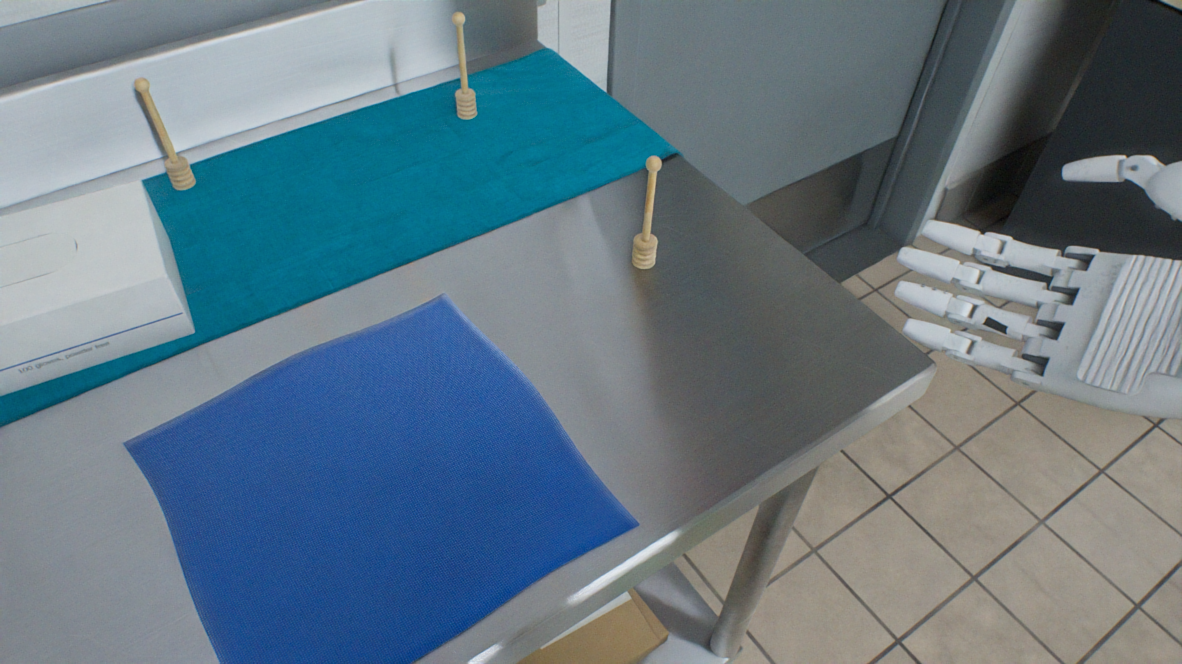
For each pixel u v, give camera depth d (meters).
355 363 0.620
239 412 0.587
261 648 0.475
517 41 0.940
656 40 1.264
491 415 0.592
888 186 1.998
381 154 0.798
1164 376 0.371
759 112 1.537
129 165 0.772
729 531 1.517
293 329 0.643
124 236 0.612
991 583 1.463
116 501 0.537
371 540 0.524
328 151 0.798
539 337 0.646
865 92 1.707
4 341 0.560
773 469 0.571
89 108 0.718
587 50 1.062
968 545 1.513
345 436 0.577
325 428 0.581
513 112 0.853
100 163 0.754
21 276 0.581
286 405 0.592
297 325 0.646
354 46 0.827
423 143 0.812
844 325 0.665
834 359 0.640
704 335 0.653
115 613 0.487
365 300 0.667
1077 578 1.474
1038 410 1.731
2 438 0.567
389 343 0.635
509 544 0.525
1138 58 1.521
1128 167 0.396
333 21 0.797
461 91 0.829
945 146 1.830
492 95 0.873
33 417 0.579
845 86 1.649
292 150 0.798
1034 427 1.700
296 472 0.556
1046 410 1.731
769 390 0.618
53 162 0.729
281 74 0.801
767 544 0.870
